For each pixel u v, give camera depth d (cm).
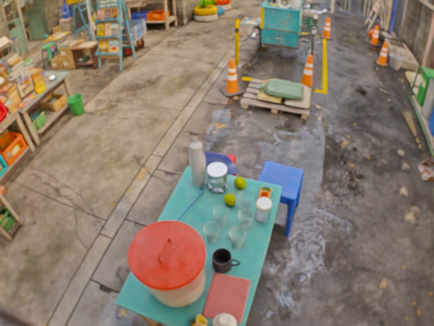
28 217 231.2
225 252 124.9
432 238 203.7
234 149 294.2
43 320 161.1
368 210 233.1
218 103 356.4
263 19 402.5
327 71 426.1
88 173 273.5
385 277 185.0
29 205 241.9
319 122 326.1
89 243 215.2
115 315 172.3
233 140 304.3
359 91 382.7
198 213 147.9
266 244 133.7
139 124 329.7
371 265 194.4
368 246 207.0
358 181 258.3
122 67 451.5
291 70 424.3
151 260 98.4
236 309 110.5
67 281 188.4
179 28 590.8
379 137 306.2
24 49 587.2
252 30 567.5
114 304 178.5
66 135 321.3
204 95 371.2
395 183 254.1
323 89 382.8
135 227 228.0
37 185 261.5
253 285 118.6
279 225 227.6
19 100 278.2
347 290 181.9
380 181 257.0
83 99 381.9
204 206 151.1
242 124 324.1
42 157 293.4
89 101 376.9
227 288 117.9
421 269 184.2
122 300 112.5
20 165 284.5
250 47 492.9
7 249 203.0
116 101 370.7
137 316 173.1
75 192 255.2
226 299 114.1
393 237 210.3
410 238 207.3
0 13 455.1
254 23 420.7
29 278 185.6
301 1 405.0
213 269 124.9
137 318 172.0
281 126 320.7
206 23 611.1
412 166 270.4
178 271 95.7
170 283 92.6
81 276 192.8
